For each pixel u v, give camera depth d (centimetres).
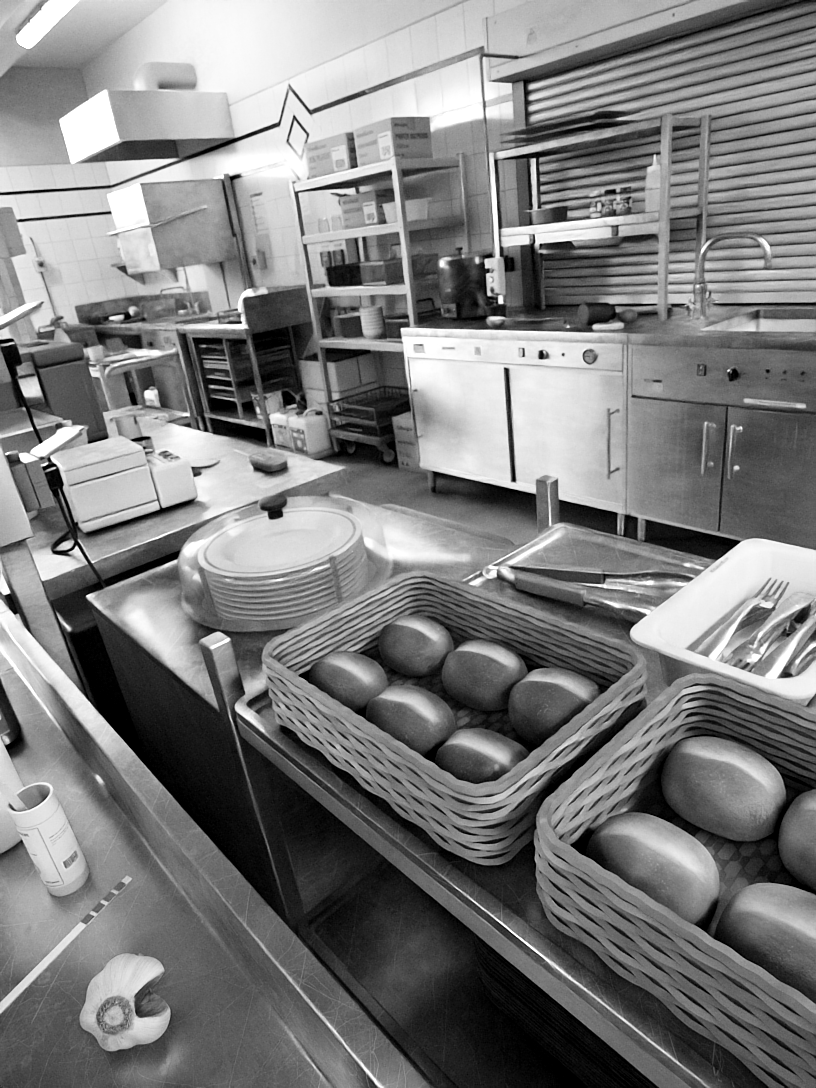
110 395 349.1
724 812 48.0
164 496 136.8
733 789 48.1
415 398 366.1
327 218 477.4
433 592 78.4
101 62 628.4
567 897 43.0
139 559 123.9
